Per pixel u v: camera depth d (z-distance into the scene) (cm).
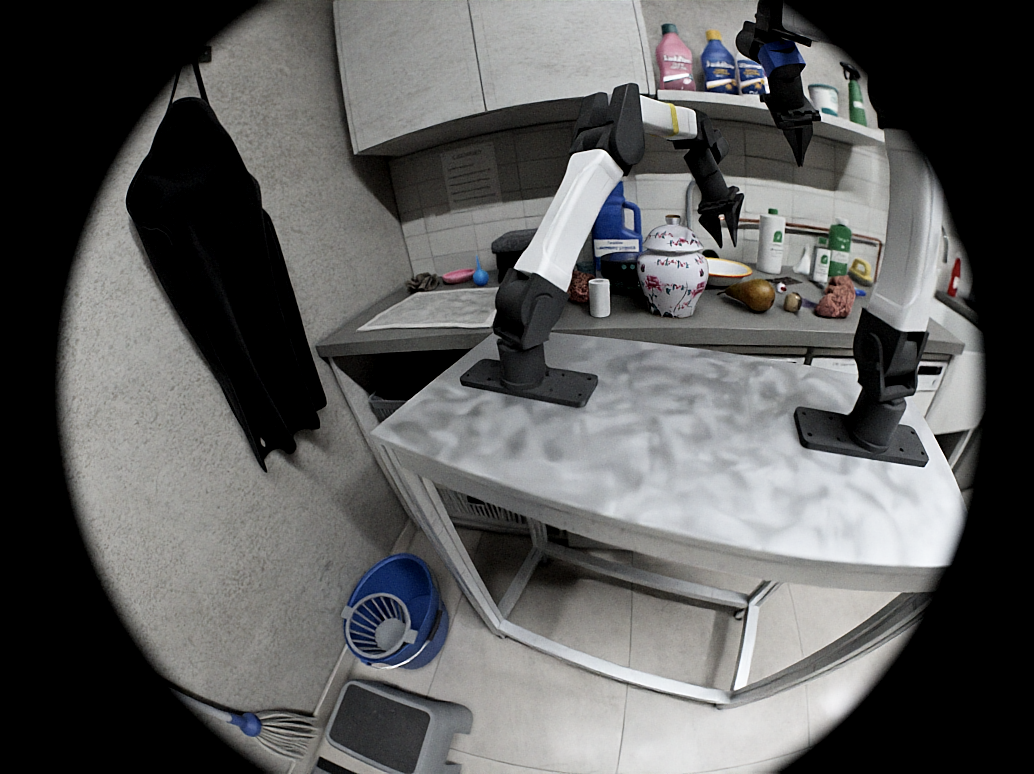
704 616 83.0
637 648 79.8
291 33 46.9
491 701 71.4
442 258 127.1
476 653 85.6
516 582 94.4
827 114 48.9
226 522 52.8
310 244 78.4
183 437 45.2
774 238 80.9
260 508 62.9
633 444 34.3
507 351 42.3
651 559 106.0
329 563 82.9
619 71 58.0
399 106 71.8
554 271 39.1
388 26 56.3
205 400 50.9
